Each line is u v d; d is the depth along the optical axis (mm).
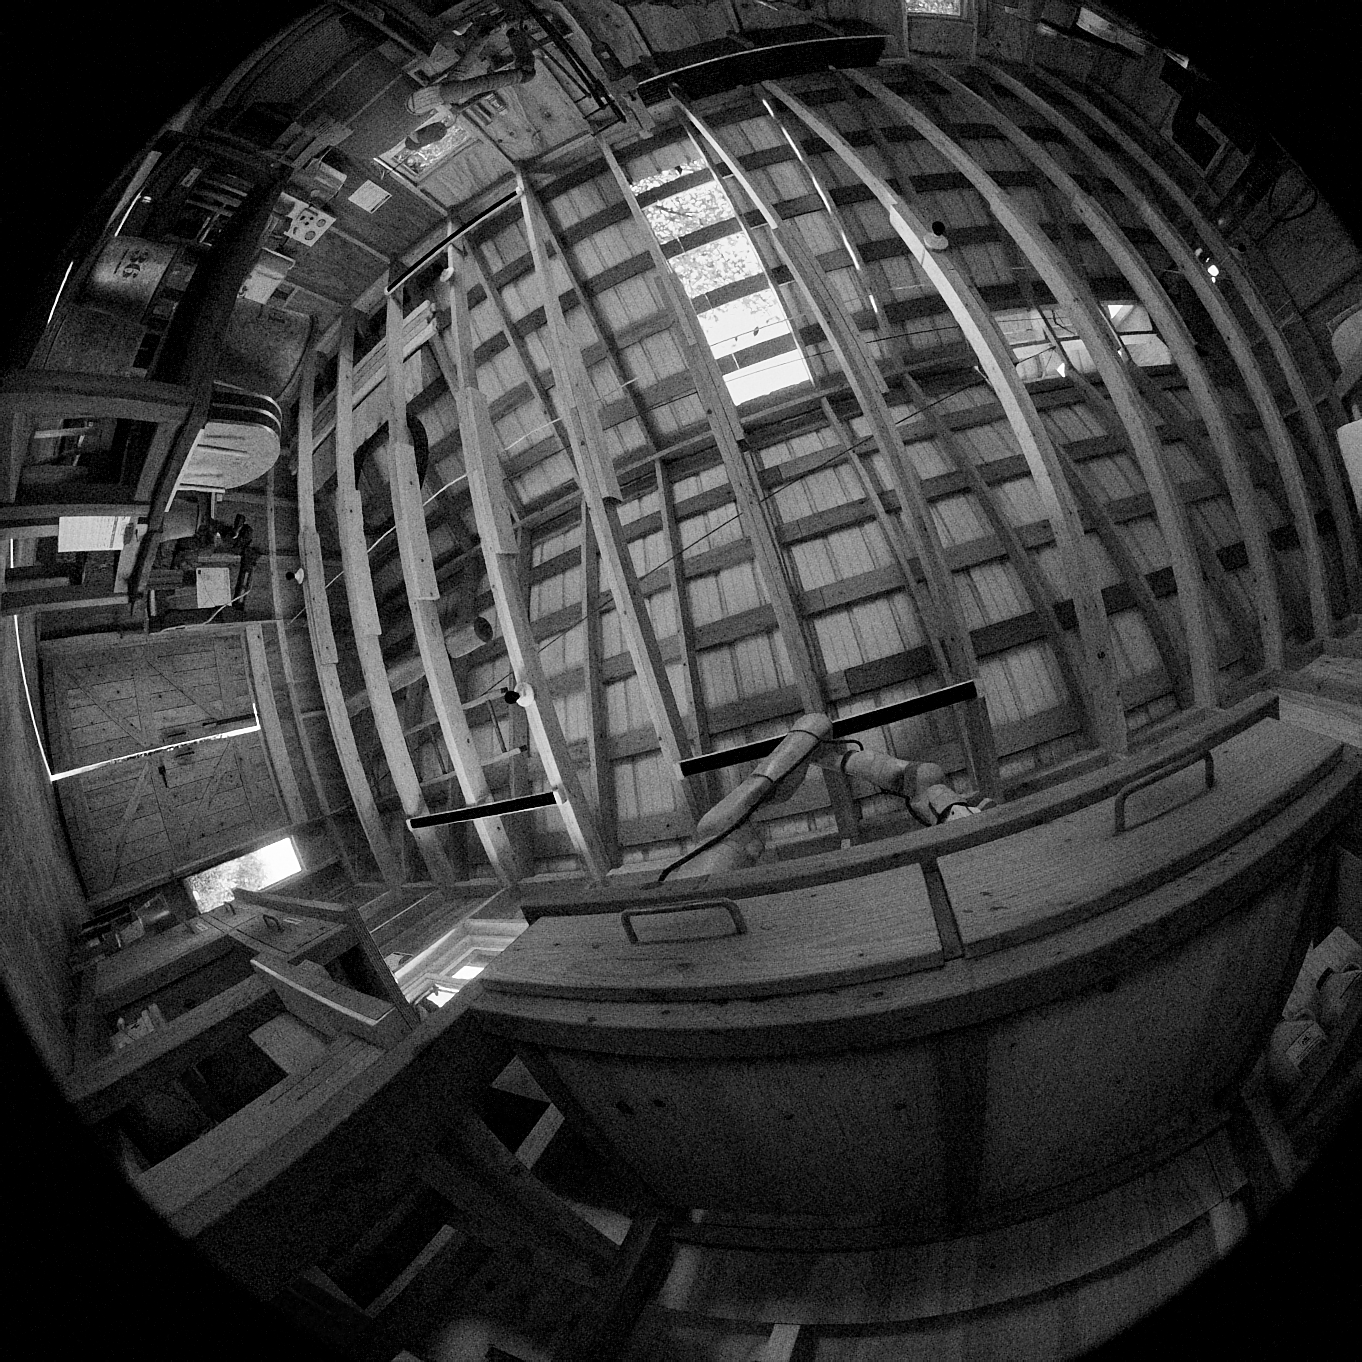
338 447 2445
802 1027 268
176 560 1132
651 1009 324
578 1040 324
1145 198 911
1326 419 875
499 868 2369
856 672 2355
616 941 419
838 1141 320
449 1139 301
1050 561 2161
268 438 787
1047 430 2201
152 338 1125
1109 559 2019
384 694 2578
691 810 2022
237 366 644
